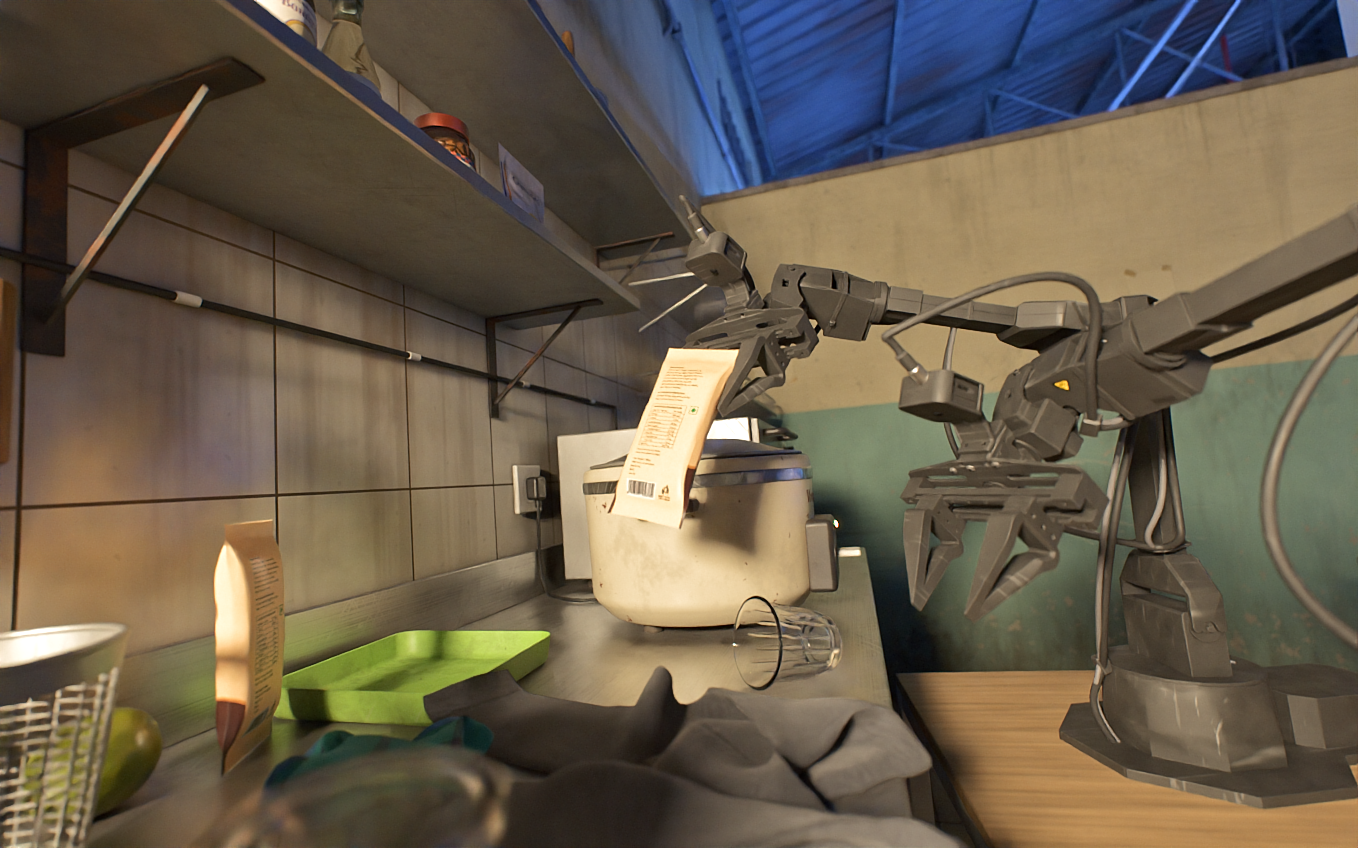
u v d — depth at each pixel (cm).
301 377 65.7
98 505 46.8
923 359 259.2
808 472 77.4
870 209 270.4
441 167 54.0
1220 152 232.4
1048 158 250.1
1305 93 226.0
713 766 33.3
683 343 230.7
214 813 37.4
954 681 81.4
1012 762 58.8
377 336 77.4
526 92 90.4
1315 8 653.1
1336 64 222.9
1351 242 30.1
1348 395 215.8
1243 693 53.9
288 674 56.4
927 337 259.4
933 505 49.0
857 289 66.3
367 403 74.6
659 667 46.7
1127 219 239.9
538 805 32.8
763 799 30.4
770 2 413.3
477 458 95.9
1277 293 34.1
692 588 68.8
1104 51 611.7
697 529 69.2
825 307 66.7
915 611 252.8
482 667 64.3
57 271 45.3
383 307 79.0
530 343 116.3
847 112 573.1
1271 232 225.8
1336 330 218.1
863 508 262.2
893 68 506.0
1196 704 54.6
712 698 46.1
